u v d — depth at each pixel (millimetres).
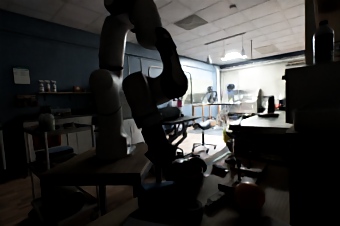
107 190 2159
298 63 6697
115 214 437
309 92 762
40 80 3175
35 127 1646
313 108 412
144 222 383
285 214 403
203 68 7610
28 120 2739
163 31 599
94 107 4034
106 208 1055
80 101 3802
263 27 4250
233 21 3822
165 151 568
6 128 2916
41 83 3185
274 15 3642
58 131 1359
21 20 3060
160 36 582
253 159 754
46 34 3336
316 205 326
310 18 2940
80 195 1533
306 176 332
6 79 2916
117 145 773
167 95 558
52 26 3410
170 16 3439
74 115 3329
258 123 992
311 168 326
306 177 333
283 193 489
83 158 798
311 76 753
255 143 919
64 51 3568
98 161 744
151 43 613
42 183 638
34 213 1709
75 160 775
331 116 317
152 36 599
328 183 312
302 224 343
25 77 3095
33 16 3155
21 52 3060
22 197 2103
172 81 529
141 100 545
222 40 4942
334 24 1101
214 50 6046
